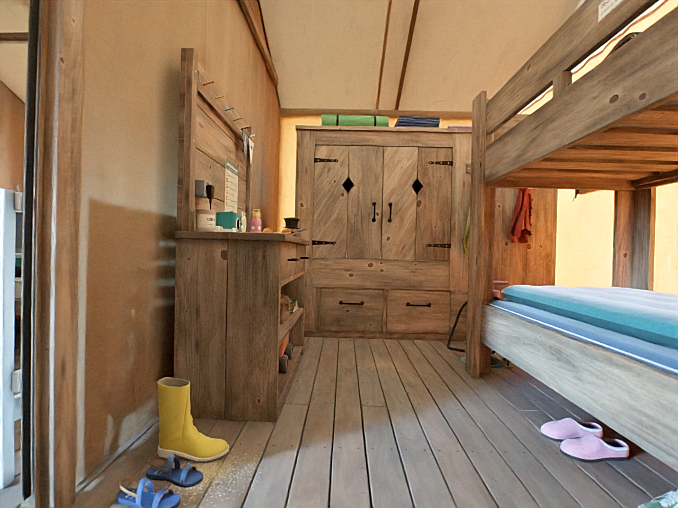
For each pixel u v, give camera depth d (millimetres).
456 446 1202
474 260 1889
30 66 786
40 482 813
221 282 1341
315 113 3624
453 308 2663
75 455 880
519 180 1914
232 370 1344
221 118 1716
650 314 961
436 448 1187
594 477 1040
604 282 2273
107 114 1008
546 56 1295
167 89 1373
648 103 842
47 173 808
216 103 1608
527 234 2567
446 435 1275
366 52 3005
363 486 984
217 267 1341
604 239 2274
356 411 1453
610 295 1365
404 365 2066
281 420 1359
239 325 1342
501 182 1916
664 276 1850
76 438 930
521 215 2525
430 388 1720
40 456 813
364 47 2962
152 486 911
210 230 1365
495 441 1238
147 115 1209
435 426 1340
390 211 2623
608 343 1022
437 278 2663
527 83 1432
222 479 998
